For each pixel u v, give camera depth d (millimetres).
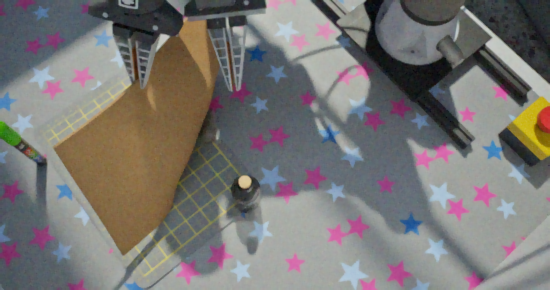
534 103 770
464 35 841
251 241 742
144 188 676
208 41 745
